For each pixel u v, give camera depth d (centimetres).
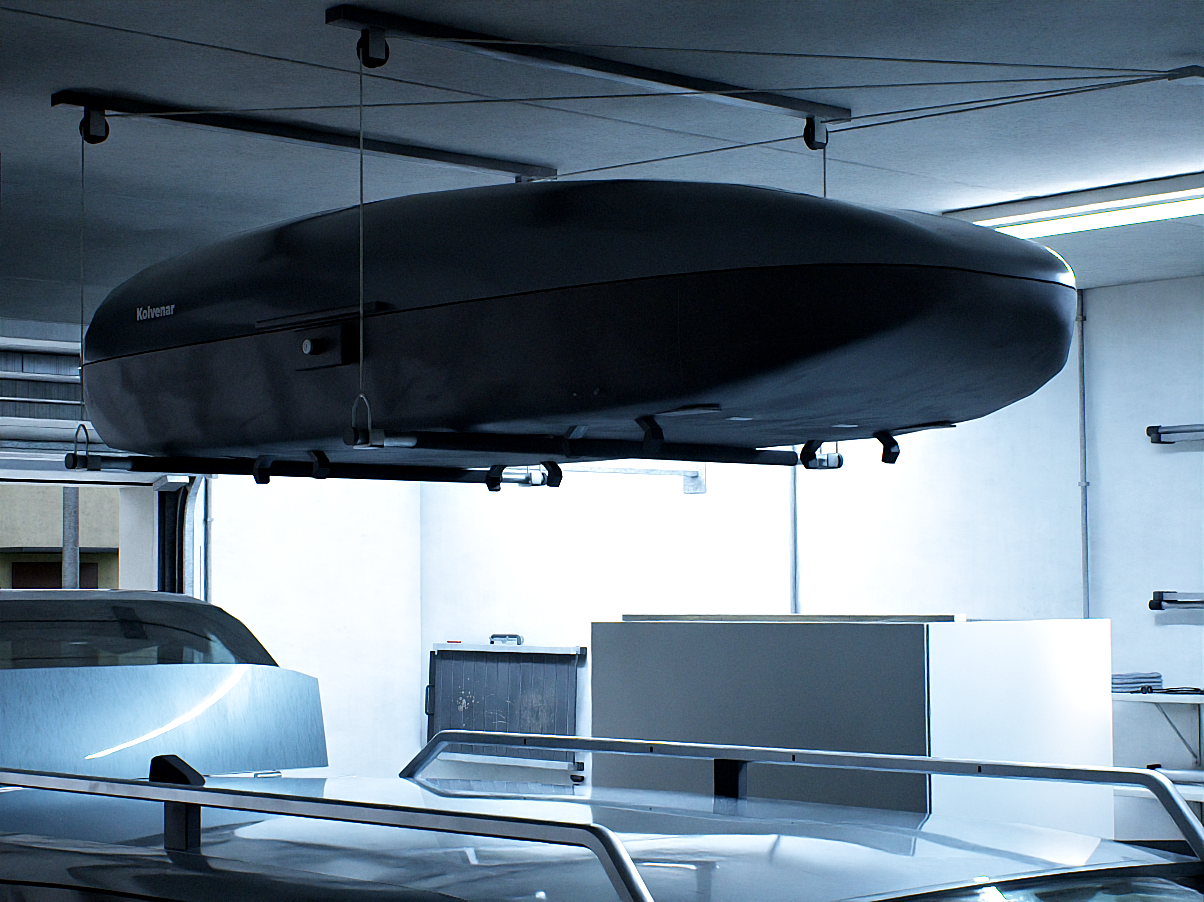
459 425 334.6
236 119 402.9
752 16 335.4
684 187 312.7
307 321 350.1
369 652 828.4
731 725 491.4
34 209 496.7
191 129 413.2
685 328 303.5
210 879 319.3
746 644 489.1
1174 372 620.2
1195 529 613.9
